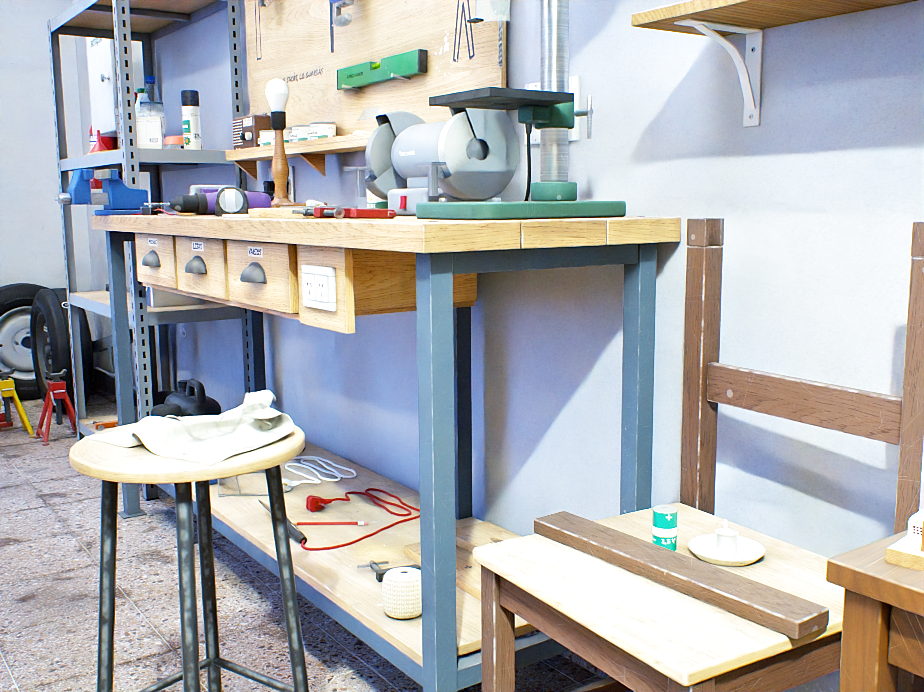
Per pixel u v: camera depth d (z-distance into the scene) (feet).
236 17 9.862
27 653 6.581
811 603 3.577
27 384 15.048
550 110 5.241
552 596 3.868
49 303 13.667
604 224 4.954
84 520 9.346
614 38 5.590
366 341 8.414
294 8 8.738
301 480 8.075
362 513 7.203
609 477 5.982
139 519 9.370
